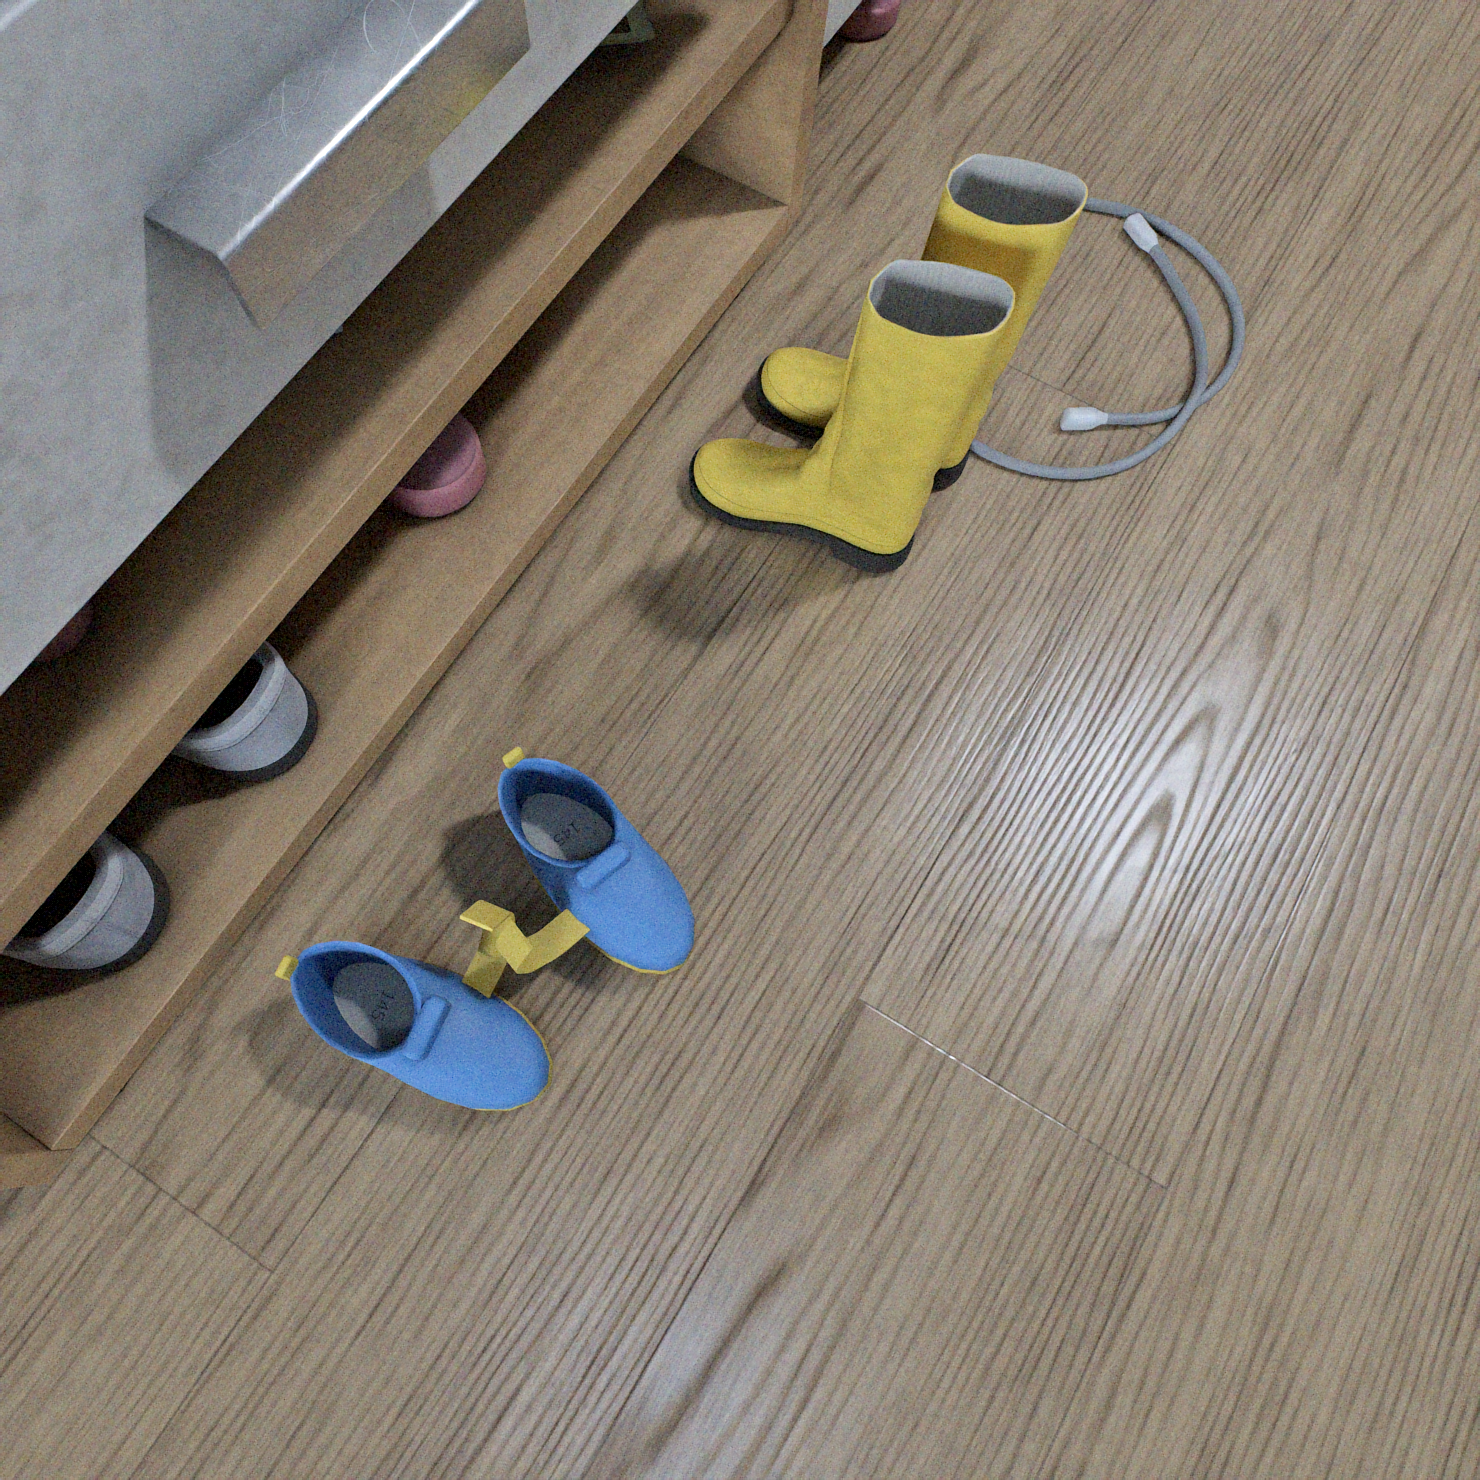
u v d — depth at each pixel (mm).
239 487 408
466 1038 486
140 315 245
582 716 593
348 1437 477
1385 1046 532
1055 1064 530
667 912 509
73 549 265
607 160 463
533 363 587
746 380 668
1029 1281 498
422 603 538
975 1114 522
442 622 534
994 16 774
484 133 318
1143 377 668
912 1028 536
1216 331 679
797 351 640
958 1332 491
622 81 478
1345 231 706
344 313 306
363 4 253
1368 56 759
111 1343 490
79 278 227
